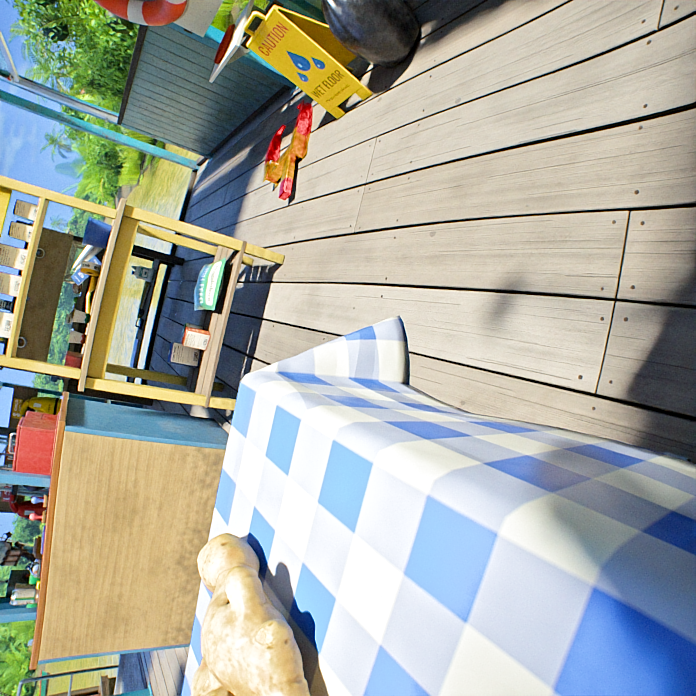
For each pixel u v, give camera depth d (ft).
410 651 0.352
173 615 6.492
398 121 4.841
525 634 0.272
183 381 7.517
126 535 5.926
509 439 0.533
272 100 8.982
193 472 6.383
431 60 4.491
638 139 2.463
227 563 0.549
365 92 5.446
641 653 0.211
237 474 0.729
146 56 7.711
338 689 0.417
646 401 2.225
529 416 2.868
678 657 0.197
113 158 80.150
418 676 0.338
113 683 15.164
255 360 6.930
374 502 0.435
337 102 5.806
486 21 3.829
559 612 0.256
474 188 3.668
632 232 2.443
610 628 0.228
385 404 0.721
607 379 2.451
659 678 0.202
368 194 5.077
